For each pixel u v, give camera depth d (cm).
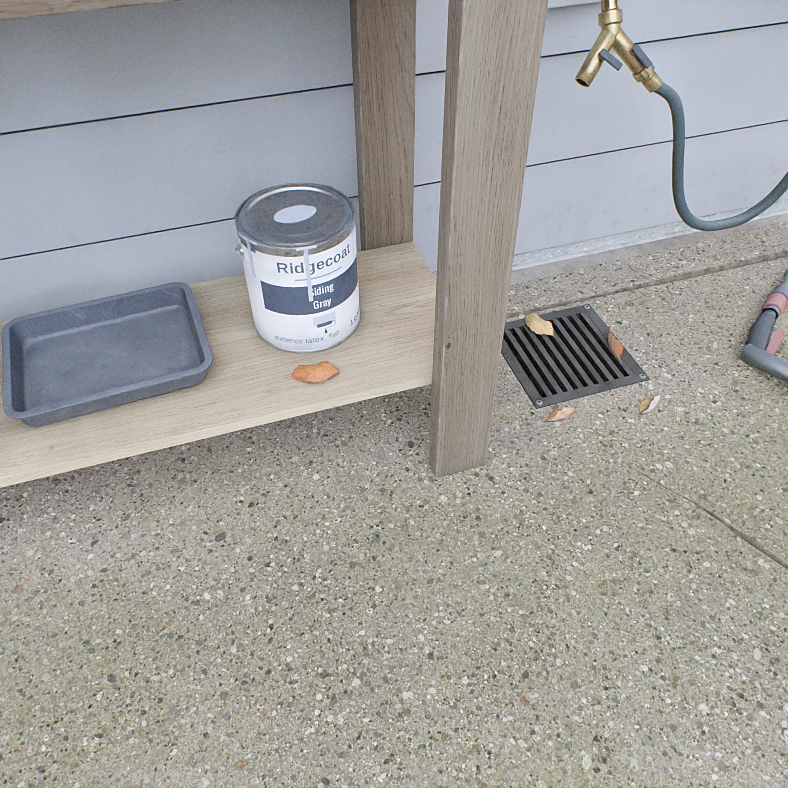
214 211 125.9
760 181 163.4
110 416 101.3
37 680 95.8
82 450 97.1
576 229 155.5
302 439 124.5
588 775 87.6
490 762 88.6
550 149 139.3
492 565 107.5
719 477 118.6
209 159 119.7
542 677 95.9
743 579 105.7
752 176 161.7
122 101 108.7
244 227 99.6
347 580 105.8
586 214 153.7
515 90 74.9
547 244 155.7
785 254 162.5
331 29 111.4
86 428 99.8
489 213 84.7
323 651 98.4
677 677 95.8
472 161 79.1
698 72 138.6
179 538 110.9
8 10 59.6
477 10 67.9
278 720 92.2
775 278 155.3
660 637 99.6
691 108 143.5
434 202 139.9
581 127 138.3
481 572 106.7
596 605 103.0
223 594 104.3
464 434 112.7
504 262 90.7
